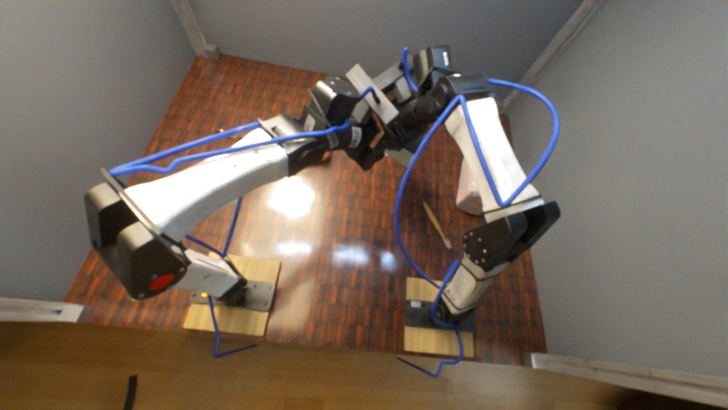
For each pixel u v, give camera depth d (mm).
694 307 456
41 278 577
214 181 313
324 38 922
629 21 645
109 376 1137
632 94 613
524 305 786
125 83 713
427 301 724
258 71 1007
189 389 1158
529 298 797
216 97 931
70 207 617
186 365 1191
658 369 463
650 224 539
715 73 474
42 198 557
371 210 840
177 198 291
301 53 982
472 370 1349
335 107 392
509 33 848
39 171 544
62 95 566
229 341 1251
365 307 721
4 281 513
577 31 788
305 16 862
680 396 429
